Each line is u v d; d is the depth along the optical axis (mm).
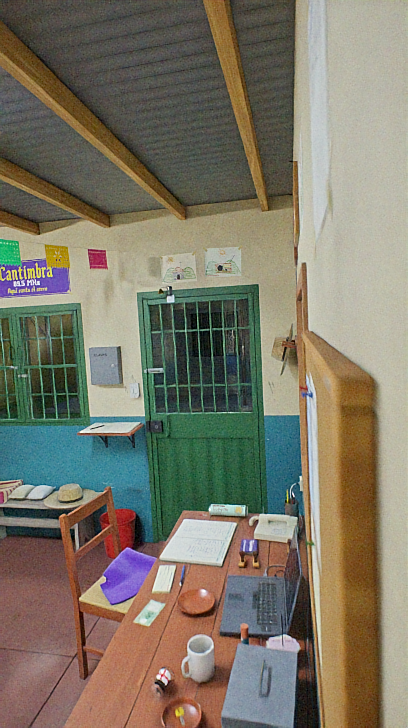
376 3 175
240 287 3231
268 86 1625
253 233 3174
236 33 1326
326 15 369
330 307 424
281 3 1196
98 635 2553
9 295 3639
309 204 760
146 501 3573
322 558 462
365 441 203
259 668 1220
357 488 206
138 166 2256
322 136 437
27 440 3747
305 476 1964
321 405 391
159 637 1482
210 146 2145
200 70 1509
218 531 2179
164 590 1726
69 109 1551
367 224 211
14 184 2269
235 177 2646
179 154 2243
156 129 1945
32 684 2226
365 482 205
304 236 1050
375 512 206
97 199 2980
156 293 3370
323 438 379
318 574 557
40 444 3724
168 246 3315
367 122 203
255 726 1060
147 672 1341
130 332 3451
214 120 1888
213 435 3397
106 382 3448
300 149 1094
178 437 3459
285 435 3277
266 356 3247
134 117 1814
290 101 1752
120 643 1464
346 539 210
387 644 197
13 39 1241
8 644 2519
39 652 2445
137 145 2116
